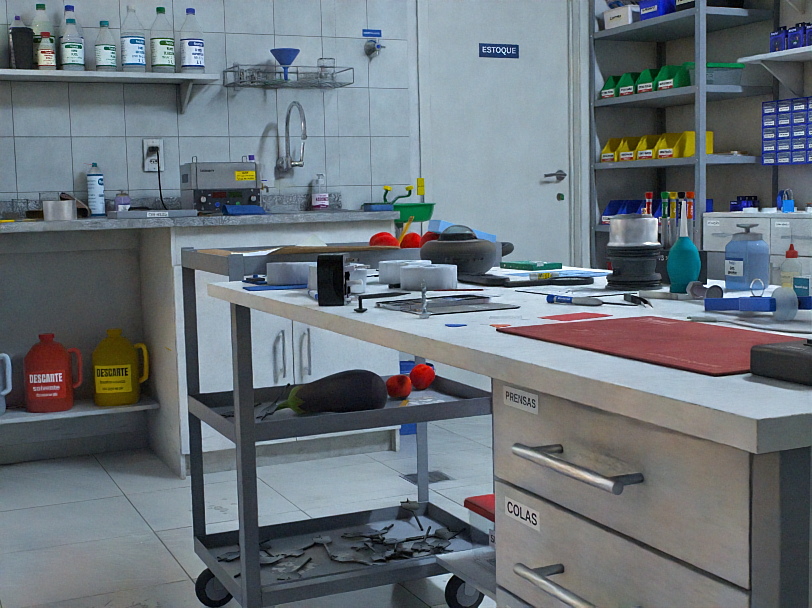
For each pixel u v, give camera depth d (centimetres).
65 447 418.6
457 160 485.1
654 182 521.9
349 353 401.5
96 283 418.7
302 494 358.8
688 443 89.8
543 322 135.6
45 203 363.1
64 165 409.4
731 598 86.2
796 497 81.2
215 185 395.6
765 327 123.5
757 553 83.1
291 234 390.6
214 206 395.9
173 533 320.5
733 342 111.8
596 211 509.7
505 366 108.2
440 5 475.7
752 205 458.0
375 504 345.2
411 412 239.5
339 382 244.3
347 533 272.2
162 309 391.7
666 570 93.6
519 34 492.9
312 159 449.4
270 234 387.4
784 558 81.2
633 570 97.9
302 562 252.8
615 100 483.9
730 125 476.3
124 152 418.1
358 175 458.3
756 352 93.3
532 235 504.0
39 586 278.6
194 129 428.4
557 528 109.1
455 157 484.6
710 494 87.7
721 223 425.9
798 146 421.3
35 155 404.9
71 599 268.9
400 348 131.0
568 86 505.6
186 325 257.9
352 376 244.0
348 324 145.8
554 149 505.2
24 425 411.9
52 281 411.9
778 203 440.5
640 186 518.7
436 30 475.9
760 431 76.7
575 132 504.8
